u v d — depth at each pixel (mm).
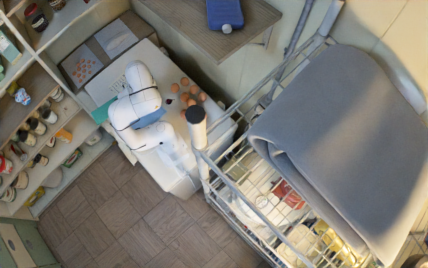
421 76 378
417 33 326
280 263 1211
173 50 1508
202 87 1574
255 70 951
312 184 368
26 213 1778
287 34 667
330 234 623
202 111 326
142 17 1507
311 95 388
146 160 1177
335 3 419
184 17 607
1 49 769
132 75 746
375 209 329
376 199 335
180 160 1140
